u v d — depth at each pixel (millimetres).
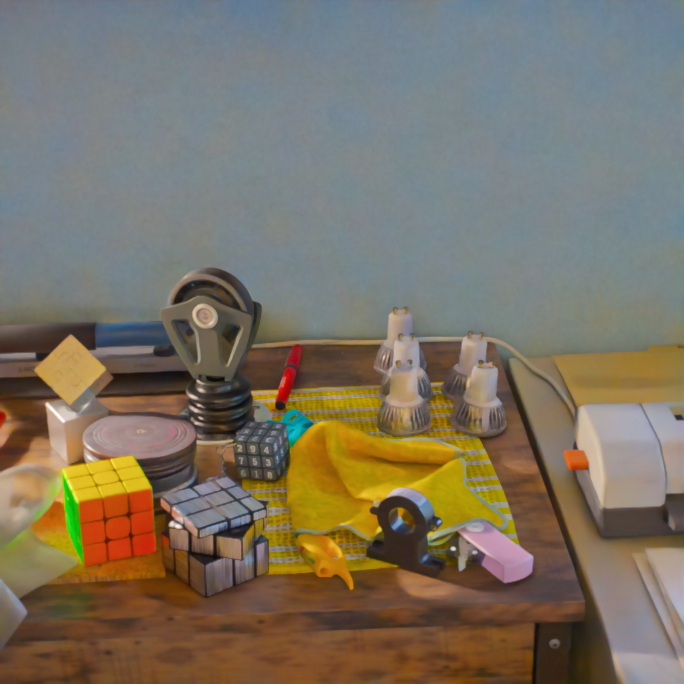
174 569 1119
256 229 1472
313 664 1128
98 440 1199
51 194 1447
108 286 1488
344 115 1431
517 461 1281
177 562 1112
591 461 1214
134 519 1128
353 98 1425
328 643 1121
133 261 1479
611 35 1414
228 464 1281
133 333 1345
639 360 1504
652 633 1089
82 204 1453
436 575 1115
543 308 1522
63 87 1406
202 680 1129
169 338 1348
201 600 1096
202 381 1322
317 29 1397
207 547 1088
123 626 1080
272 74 1412
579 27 1409
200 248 1477
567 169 1464
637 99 1440
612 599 1128
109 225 1463
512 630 1125
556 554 1148
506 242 1492
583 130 1450
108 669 1120
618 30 1412
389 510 1115
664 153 1463
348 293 1505
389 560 1132
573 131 1449
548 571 1127
